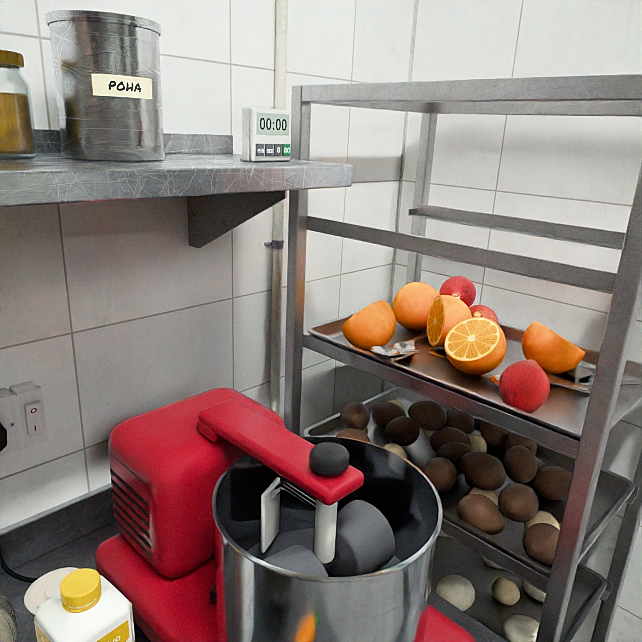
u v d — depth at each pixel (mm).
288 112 759
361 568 639
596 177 1013
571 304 1091
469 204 1202
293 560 596
